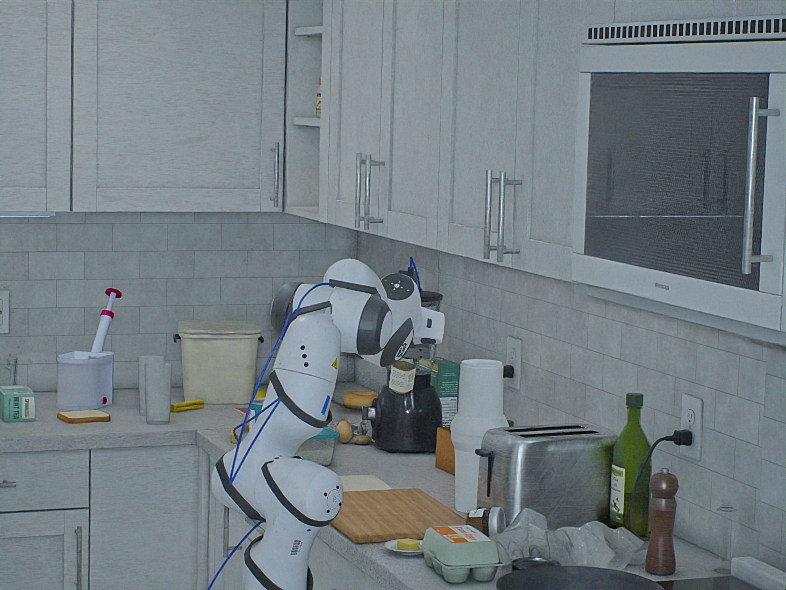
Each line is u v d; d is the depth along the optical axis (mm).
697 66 2670
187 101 4711
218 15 4714
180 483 4530
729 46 2586
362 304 3208
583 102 3018
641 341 3659
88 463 4444
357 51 4282
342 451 4272
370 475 4010
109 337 5030
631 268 2869
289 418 3092
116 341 5038
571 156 3231
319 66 4791
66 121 4601
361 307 3204
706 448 3426
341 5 4369
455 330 4569
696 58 2672
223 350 4837
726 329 2664
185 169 4730
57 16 4564
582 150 3024
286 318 3212
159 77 4679
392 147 4071
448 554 3141
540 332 4102
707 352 3417
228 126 4756
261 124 4784
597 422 3845
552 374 4047
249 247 5140
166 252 5059
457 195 3724
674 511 3239
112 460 4464
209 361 4837
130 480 4485
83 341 5006
